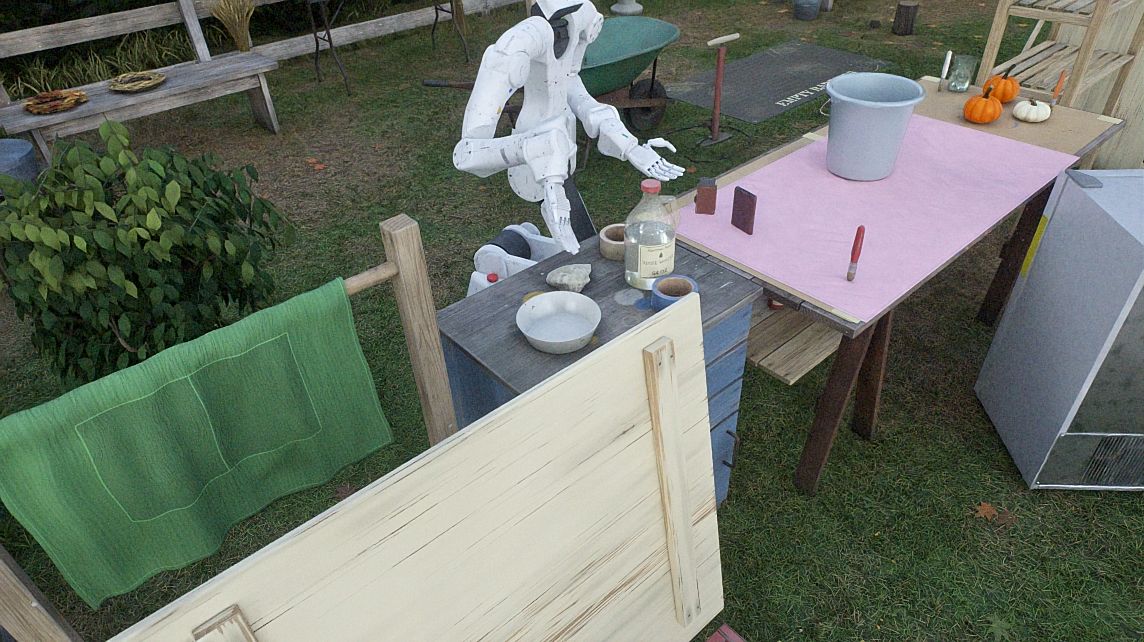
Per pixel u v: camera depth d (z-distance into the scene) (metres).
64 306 2.029
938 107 2.746
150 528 1.126
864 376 2.186
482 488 0.770
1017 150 2.409
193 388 1.073
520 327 1.520
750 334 2.303
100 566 1.089
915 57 5.496
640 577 1.018
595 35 2.275
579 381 0.820
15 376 2.816
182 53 6.266
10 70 5.539
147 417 1.042
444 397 1.437
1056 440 2.047
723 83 5.220
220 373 1.105
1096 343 1.867
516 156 1.824
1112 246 1.808
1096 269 1.869
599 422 0.864
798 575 1.981
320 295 1.160
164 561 1.172
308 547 0.651
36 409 0.959
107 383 0.999
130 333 2.200
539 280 1.743
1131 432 2.012
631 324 1.586
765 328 2.325
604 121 2.194
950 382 2.574
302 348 1.176
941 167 2.328
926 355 2.696
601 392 0.851
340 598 0.691
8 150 3.279
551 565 0.883
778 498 2.194
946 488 2.191
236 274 2.502
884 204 2.144
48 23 5.489
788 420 2.463
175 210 2.090
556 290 1.705
